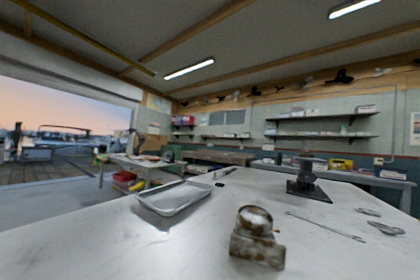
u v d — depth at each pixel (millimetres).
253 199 437
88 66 2301
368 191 1762
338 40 1588
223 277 172
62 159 4298
